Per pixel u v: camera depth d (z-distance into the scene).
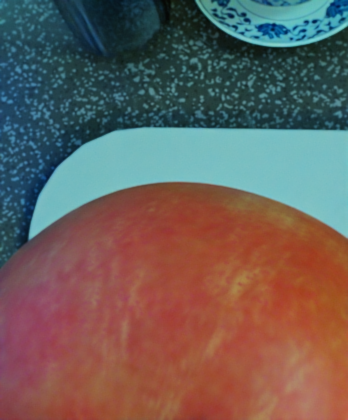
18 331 0.096
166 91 0.444
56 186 0.416
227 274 0.094
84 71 0.456
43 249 0.106
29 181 0.439
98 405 0.090
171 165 0.409
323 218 0.388
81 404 0.090
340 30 0.440
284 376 0.088
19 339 0.096
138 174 0.411
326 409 0.088
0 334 0.098
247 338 0.089
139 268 0.096
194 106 0.438
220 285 0.093
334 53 0.436
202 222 0.102
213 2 0.440
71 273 0.098
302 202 0.392
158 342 0.090
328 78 0.431
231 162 0.405
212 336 0.089
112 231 0.102
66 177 0.416
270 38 0.426
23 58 0.466
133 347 0.091
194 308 0.091
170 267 0.095
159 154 0.412
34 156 0.443
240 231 0.101
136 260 0.097
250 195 0.117
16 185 0.439
